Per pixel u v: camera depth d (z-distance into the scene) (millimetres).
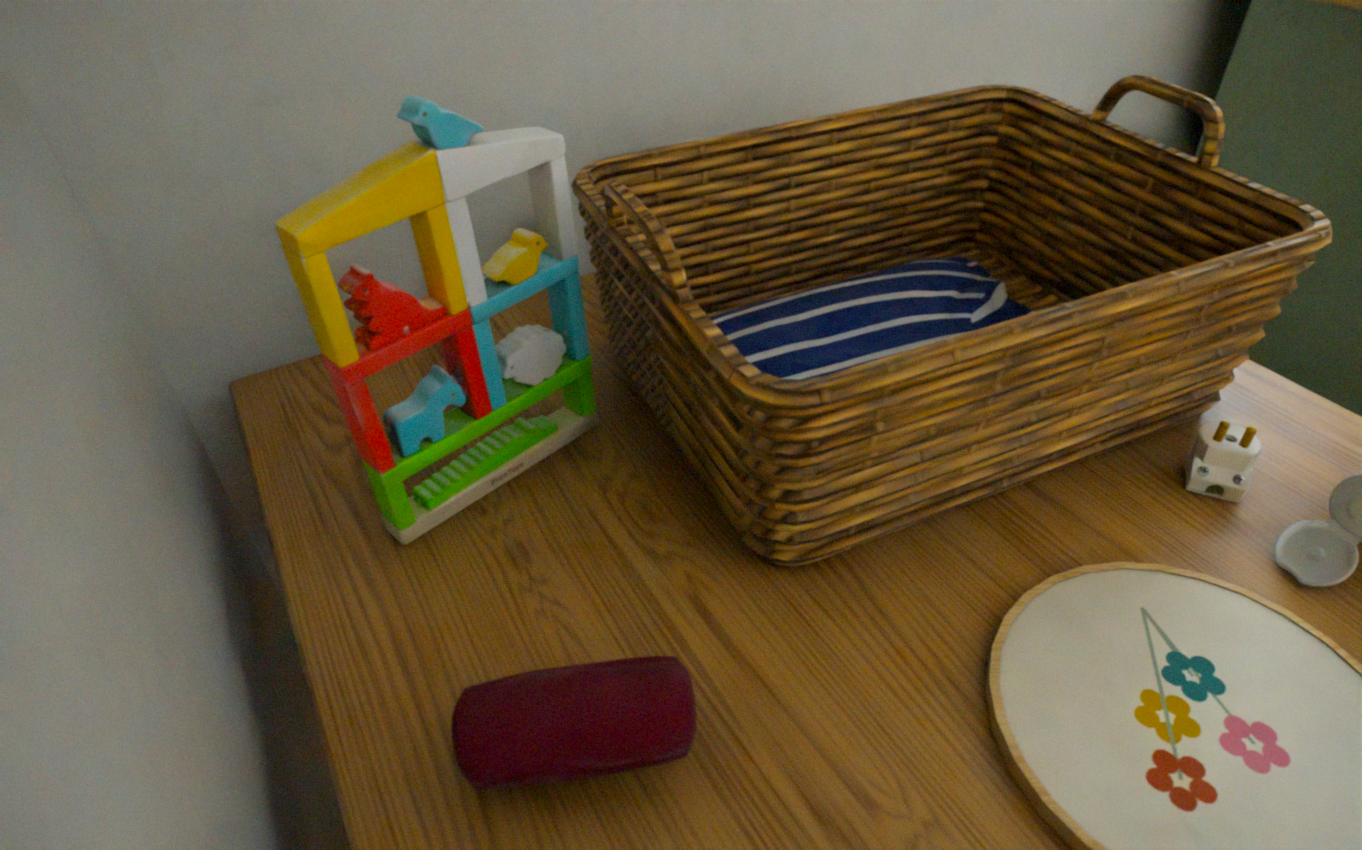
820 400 344
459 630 413
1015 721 359
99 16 458
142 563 338
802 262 621
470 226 401
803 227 606
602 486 489
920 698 377
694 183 555
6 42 445
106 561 293
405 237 613
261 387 573
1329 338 902
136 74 480
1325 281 887
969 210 659
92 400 358
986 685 378
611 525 465
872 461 395
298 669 663
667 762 336
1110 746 348
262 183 545
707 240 580
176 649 338
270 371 587
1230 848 316
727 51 661
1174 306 414
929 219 649
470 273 412
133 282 538
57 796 193
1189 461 477
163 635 328
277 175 547
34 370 296
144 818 239
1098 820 325
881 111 585
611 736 324
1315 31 820
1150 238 536
